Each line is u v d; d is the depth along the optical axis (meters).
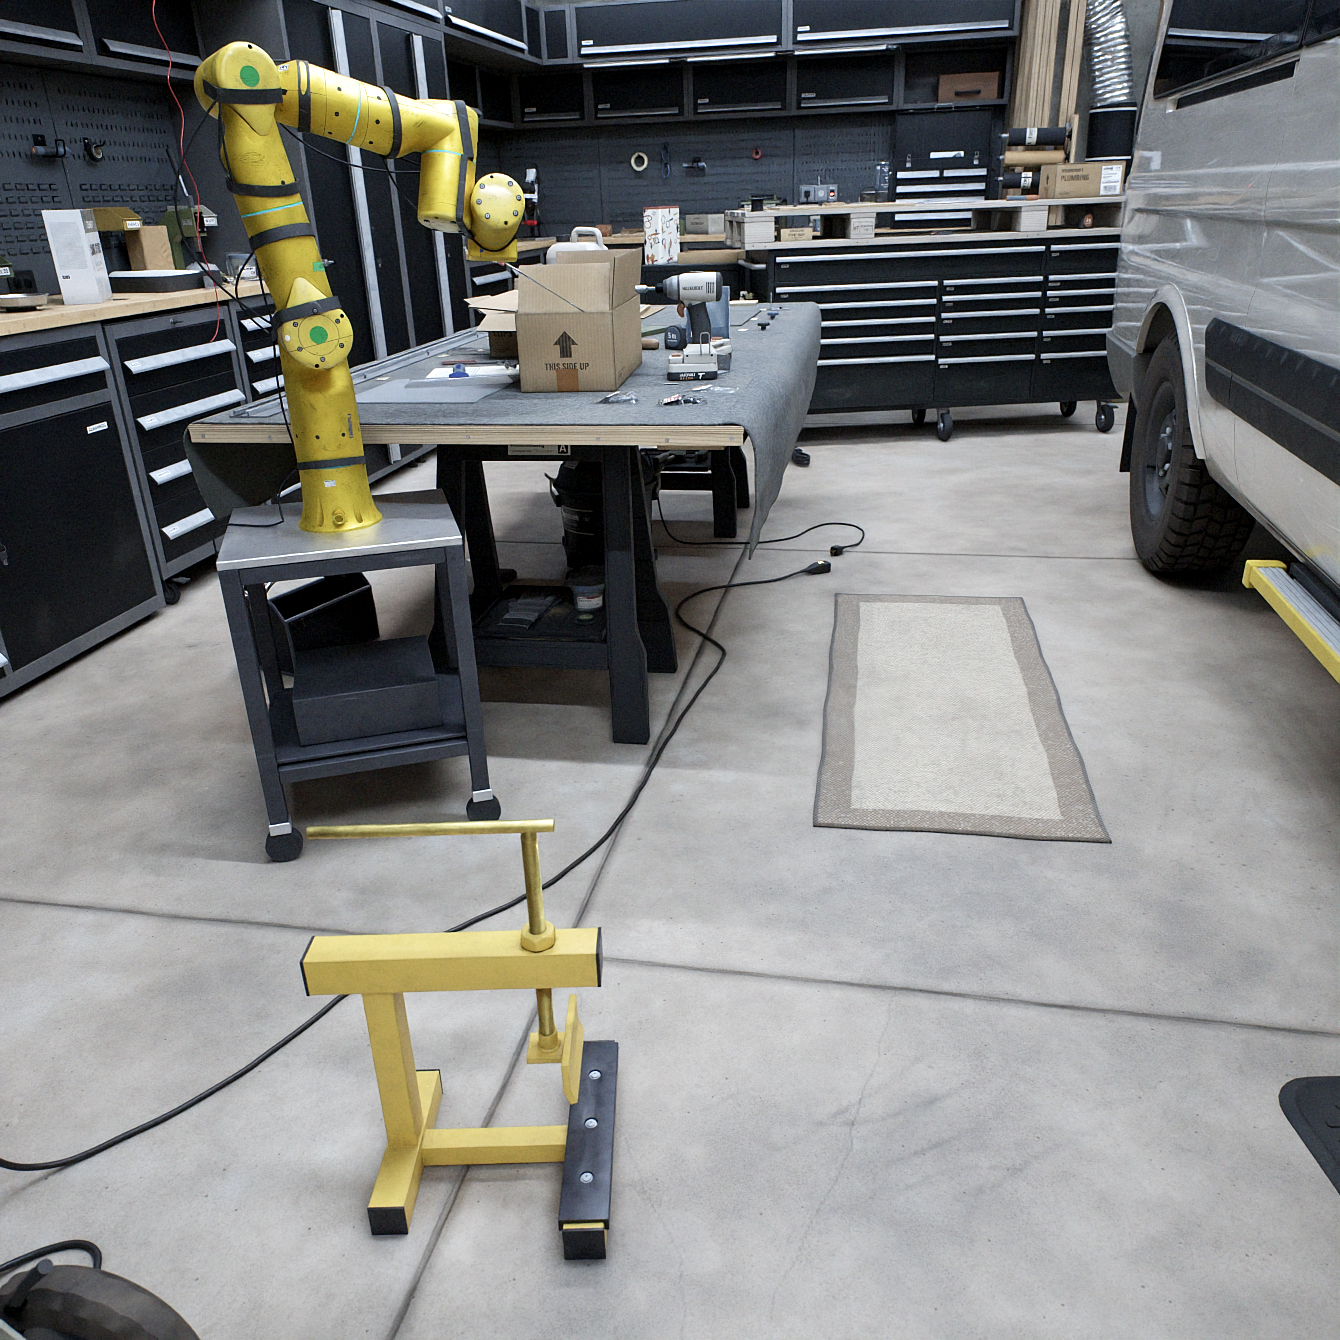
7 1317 1.074
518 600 2.804
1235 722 2.610
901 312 5.310
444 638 2.645
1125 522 4.158
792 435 2.974
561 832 2.255
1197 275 3.067
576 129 7.508
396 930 1.969
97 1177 1.489
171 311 3.594
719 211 7.531
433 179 2.004
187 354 3.568
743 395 2.344
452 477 2.575
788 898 2.018
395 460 5.106
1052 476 4.845
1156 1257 1.327
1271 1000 1.730
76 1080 1.657
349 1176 1.475
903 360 5.340
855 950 1.874
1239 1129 1.500
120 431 3.306
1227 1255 1.327
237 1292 1.324
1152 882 2.028
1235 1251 1.331
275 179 1.805
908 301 5.262
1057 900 1.987
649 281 6.044
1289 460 2.303
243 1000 1.809
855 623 3.270
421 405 2.367
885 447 5.502
